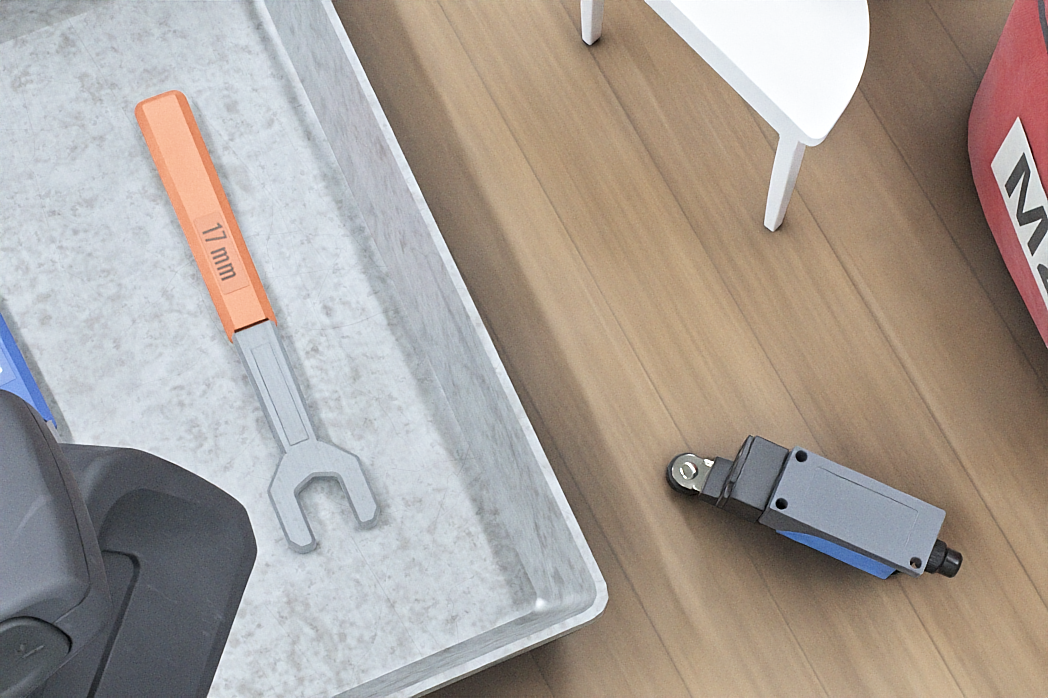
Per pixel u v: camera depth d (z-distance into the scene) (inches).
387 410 37.58
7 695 18.77
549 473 35.59
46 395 37.54
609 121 39.60
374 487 37.13
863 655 36.53
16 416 19.63
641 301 38.49
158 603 22.66
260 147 39.12
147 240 38.50
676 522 37.21
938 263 38.83
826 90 35.24
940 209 39.17
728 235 38.92
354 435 37.42
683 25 35.94
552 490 35.50
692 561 36.99
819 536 35.61
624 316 38.39
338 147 39.04
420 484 37.17
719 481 36.79
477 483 37.19
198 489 22.90
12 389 37.10
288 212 38.73
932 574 37.00
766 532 37.18
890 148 39.54
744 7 35.69
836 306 38.53
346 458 36.91
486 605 36.52
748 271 38.71
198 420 37.45
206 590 23.19
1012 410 37.97
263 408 37.23
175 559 22.84
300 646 36.23
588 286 38.56
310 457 36.91
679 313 38.43
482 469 37.23
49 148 39.03
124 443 37.29
